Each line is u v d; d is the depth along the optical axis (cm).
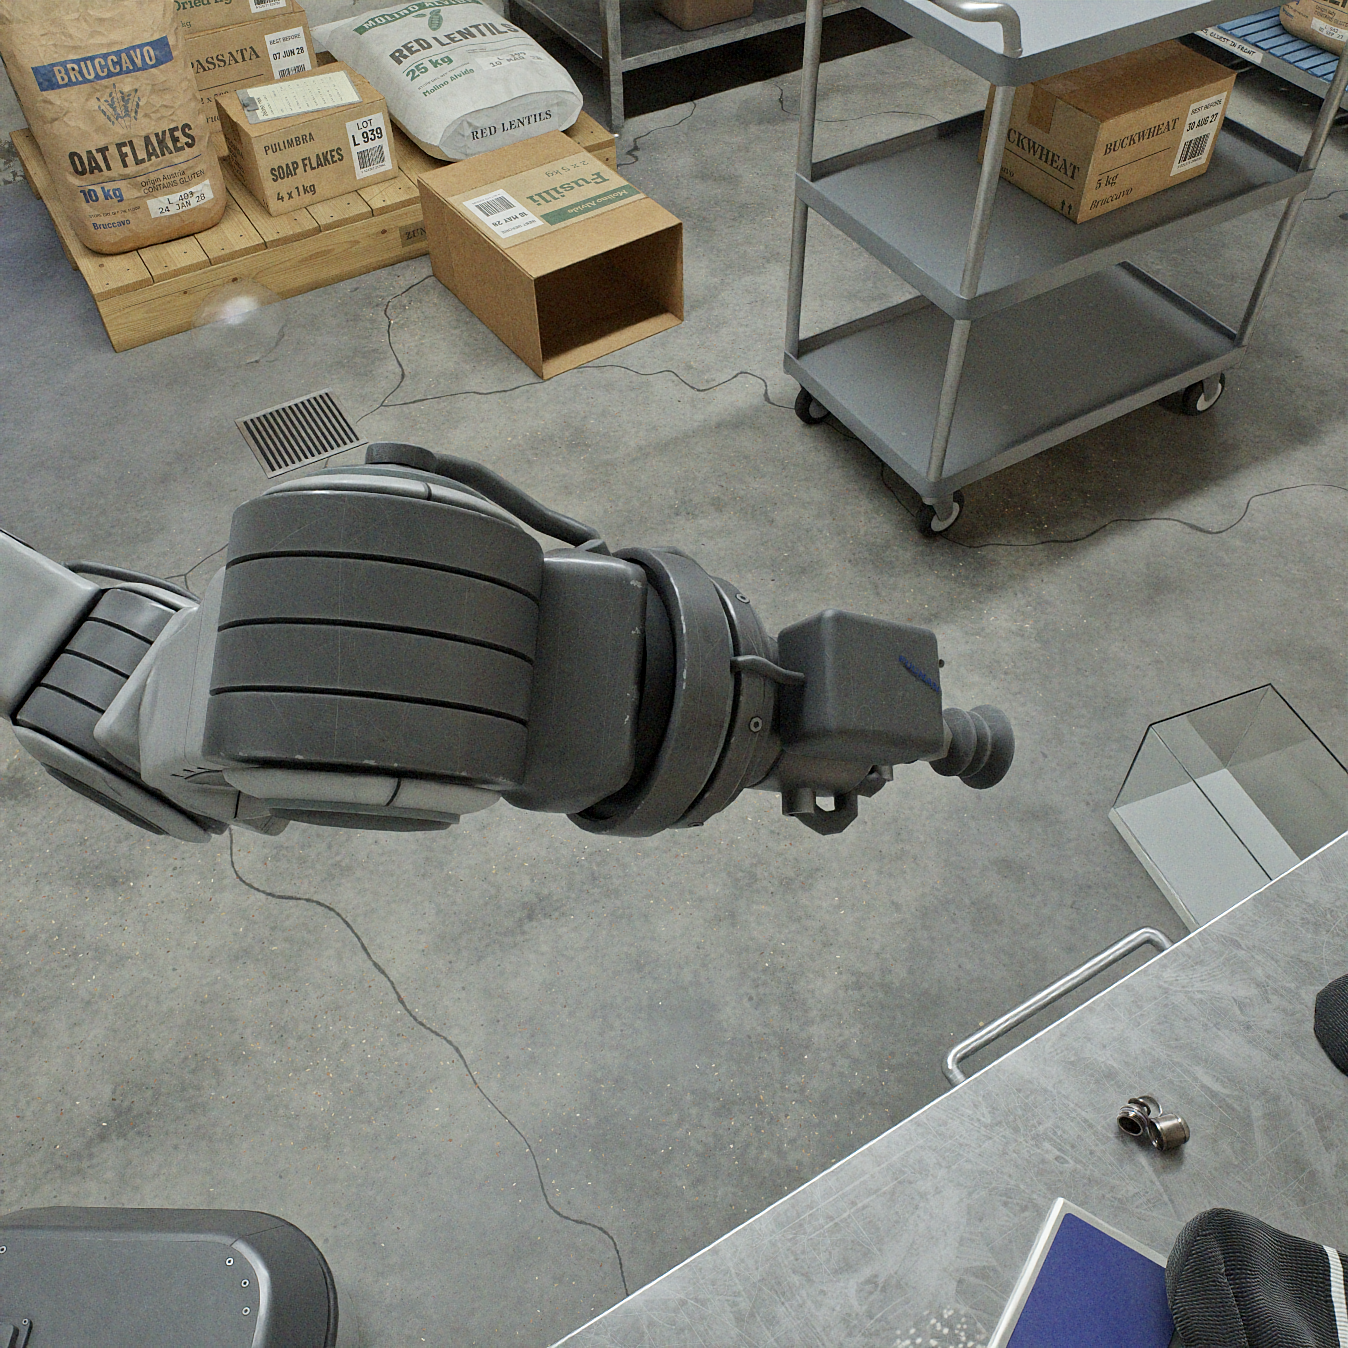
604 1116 160.4
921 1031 167.5
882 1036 167.1
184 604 51.9
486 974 173.2
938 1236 65.2
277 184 268.3
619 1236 151.0
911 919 178.3
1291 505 233.0
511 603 26.6
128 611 51.5
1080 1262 63.2
